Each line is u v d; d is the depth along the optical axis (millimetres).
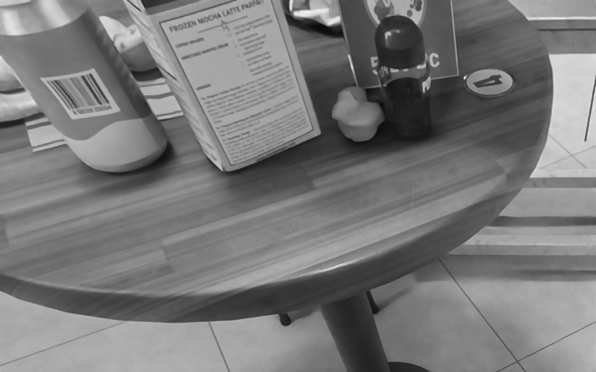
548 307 1319
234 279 362
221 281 361
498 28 566
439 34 486
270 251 378
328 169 432
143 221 393
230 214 399
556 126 1768
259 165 433
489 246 1255
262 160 437
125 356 1230
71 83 368
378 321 1292
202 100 378
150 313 370
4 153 436
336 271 370
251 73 388
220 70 373
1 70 463
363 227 393
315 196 412
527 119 473
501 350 1242
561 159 1668
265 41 383
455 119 473
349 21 462
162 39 343
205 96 378
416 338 1262
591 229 1484
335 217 399
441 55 497
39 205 401
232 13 359
